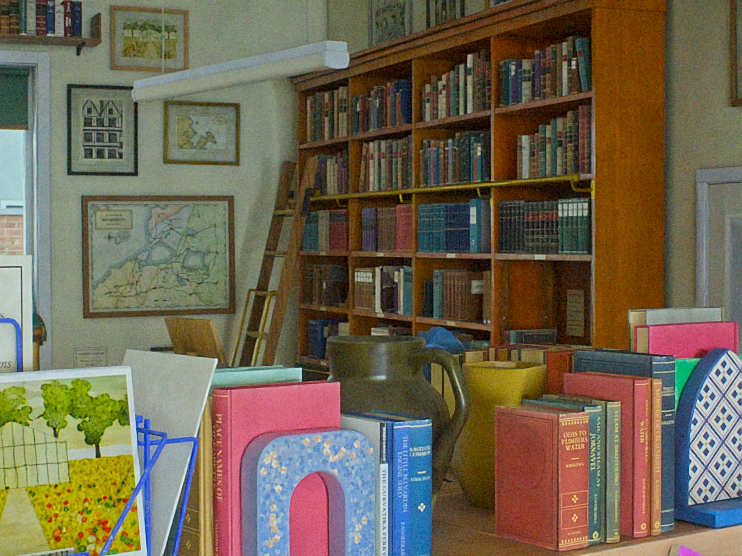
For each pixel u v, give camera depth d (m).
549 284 6.557
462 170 6.811
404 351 1.492
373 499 1.289
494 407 1.636
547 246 6.059
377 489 1.298
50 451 0.927
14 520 0.904
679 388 1.589
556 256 5.957
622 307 5.721
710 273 5.561
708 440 1.580
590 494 1.450
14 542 0.902
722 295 5.491
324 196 8.206
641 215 5.747
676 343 1.609
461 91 6.800
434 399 1.504
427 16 7.890
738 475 1.612
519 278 6.520
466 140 6.746
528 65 6.188
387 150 7.640
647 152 5.753
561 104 5.999
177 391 1.060
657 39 5.761
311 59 5.860
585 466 1.438
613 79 5.683
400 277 7.486
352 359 1.491
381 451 1.294
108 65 8.810
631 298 5.737
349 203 8.067
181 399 1.053
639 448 1.485
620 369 1.547
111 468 0.954
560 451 1.418
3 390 0.912
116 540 0.948
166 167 8.967
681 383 1.591
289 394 1.272
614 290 5.705
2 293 1.000
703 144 5.590
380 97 7.703
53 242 8.701
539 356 1.811
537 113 6.419
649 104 5.752
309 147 8.694
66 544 0.925
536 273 6.554
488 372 1.633
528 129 6.523
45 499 0.920
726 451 1.599
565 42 5.913
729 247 5.467
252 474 1.225
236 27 9.126
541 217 6.100
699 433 1.571
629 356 1.536
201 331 2.335
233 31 9.119
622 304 5.721
